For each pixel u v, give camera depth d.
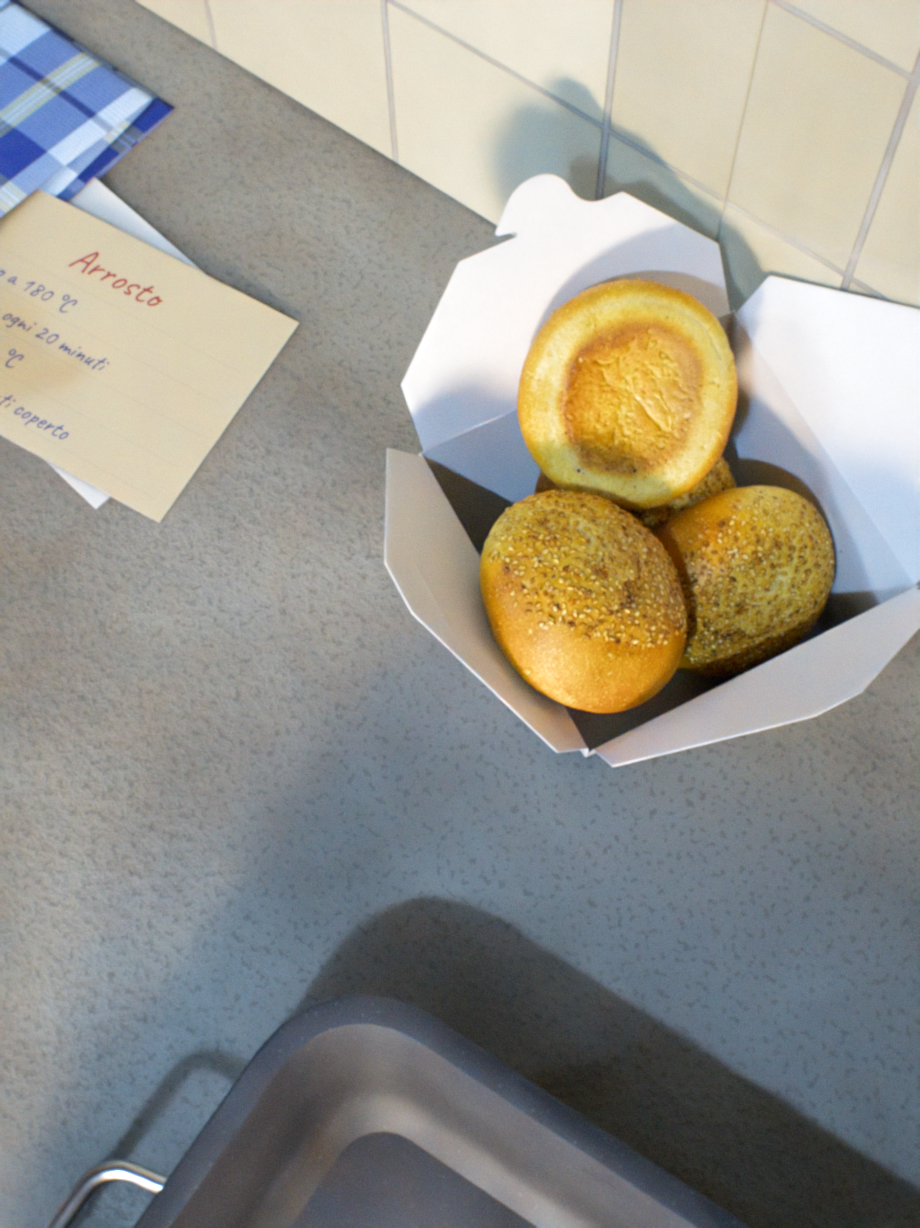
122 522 0.642
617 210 0.560
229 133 0.712
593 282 0.571
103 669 0.620
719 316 0.598
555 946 0.580
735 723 0.510
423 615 0.511
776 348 0.588
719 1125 0.556
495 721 0.611
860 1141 0.553
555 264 0.561
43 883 0.590
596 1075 0.563
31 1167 0.553
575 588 0.521
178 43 0.731
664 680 0.542
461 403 0.575
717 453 0.562
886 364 0.559
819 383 0.577
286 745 0.608
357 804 0.599
